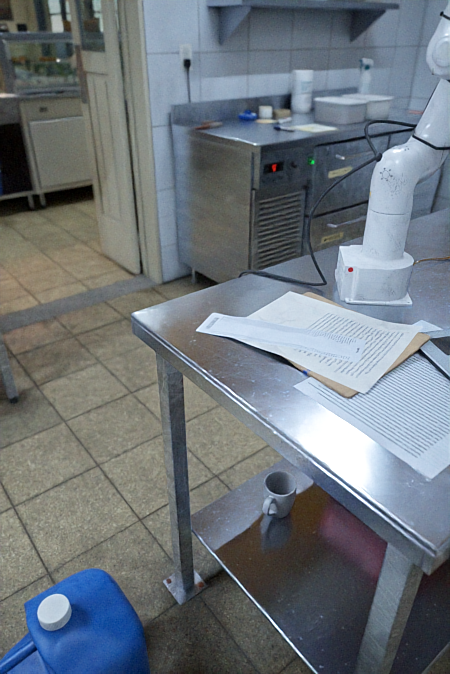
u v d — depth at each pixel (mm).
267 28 2798
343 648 1039
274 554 1225
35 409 2067
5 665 936
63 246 3615
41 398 2128
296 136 2338
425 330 912
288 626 1077
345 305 995
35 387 2194
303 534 1273
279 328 906
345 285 994
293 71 3030
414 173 894
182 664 1238
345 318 933
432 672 1223
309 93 2931
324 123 2661
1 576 1436
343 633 1065
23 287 3044
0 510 1633
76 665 942
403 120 2749
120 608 1042
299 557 1218
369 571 1187
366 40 3288
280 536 1268
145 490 1704
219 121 2716
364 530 1284
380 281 972
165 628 1312
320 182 2508
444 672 1223
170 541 1535
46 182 4258
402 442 665
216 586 1411
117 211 3107
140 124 2648
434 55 772
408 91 3758
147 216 2914
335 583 1161
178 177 2762
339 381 771
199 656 1254
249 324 919
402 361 808
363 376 781
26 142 4054
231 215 2501
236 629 1310
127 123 2936
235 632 1303
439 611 1105
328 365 807
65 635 957
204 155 2515
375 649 733
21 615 1341
